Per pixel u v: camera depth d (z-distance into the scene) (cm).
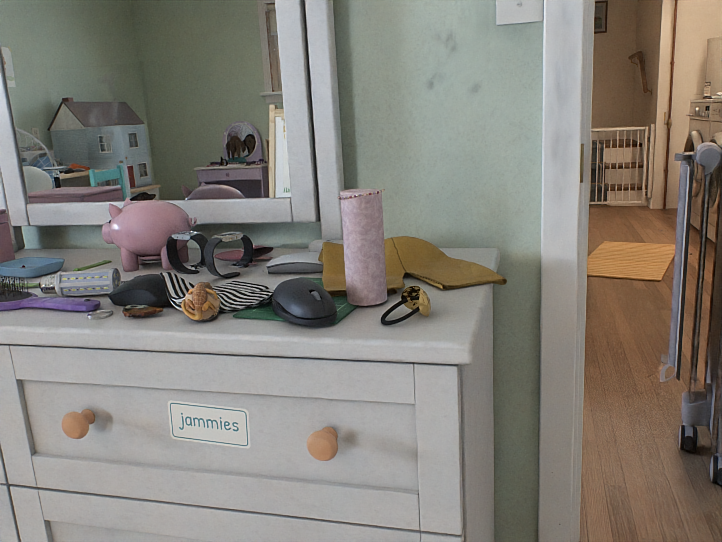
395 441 69.9
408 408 68.6
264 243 118.6
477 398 82.3
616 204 639.7
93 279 88.1
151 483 79.0
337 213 107.9
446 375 65.7
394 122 107.1
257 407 73.3
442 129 105.4
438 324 69.7
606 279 381.0
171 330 72.8
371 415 69.9
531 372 111.7
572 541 117.6
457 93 103.4
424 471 69.0
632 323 304.2
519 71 100.3
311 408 71.6
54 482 83.1
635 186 617.2
